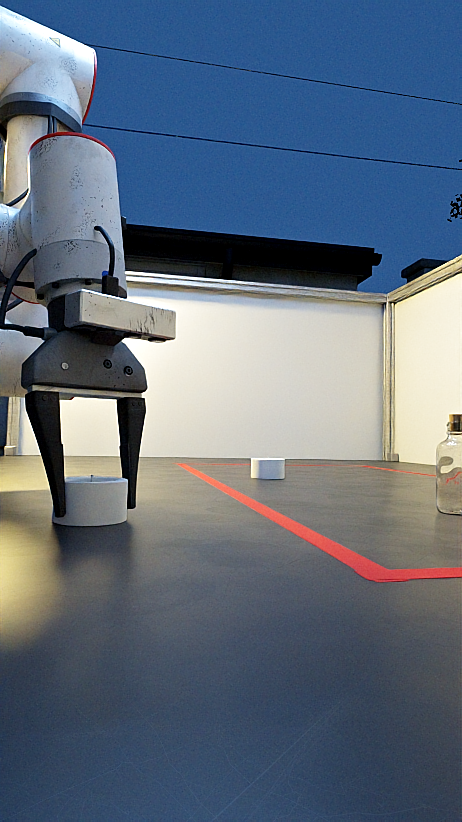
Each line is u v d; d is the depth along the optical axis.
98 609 0.214
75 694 0.144
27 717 0.132
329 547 0.345
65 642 0.180
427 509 0.548
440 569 0.293
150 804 0.102
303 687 0.151
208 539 0.363
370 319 1.807
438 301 1.546
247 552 0.325
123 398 0.460
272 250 3.208
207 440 1.663
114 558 0.301
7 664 0.162
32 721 0.130
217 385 1.681
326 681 0.156
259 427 1.702
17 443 1.522
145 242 3.085
